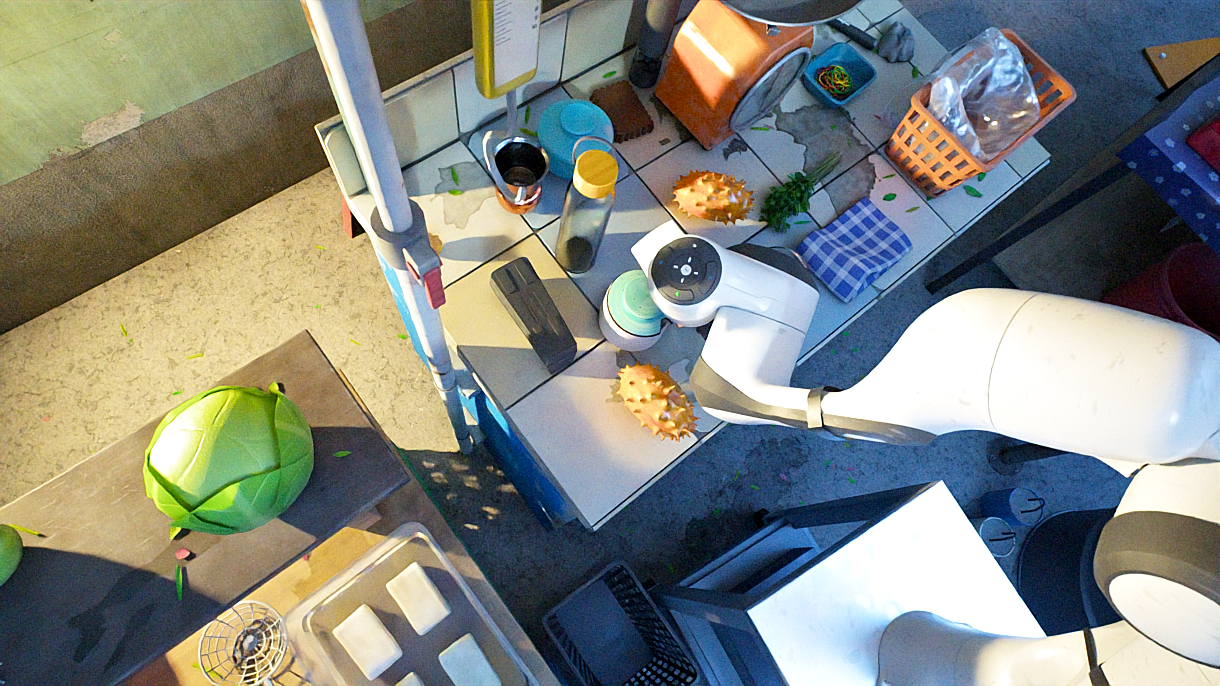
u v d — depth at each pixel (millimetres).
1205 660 388
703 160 1083
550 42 976
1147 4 2582
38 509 730
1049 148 2277
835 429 569
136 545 732
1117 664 566
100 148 1349
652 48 1022
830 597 942
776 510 1737
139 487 751
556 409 917
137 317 1649
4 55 1099
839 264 1015
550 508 1256
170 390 1607
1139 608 397
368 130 419
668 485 1716
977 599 973
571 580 1608
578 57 1057
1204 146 1289
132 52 1229
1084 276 1826
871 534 980
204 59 1334
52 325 1614
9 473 1501
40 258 1478
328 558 953
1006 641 760
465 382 1038
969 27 2403
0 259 1415
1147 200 1946
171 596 722
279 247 1760
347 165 907
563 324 887
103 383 1589
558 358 888
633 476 903
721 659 1394
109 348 1616
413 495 998
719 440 1774
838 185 1107
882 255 1046
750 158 1098
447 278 953
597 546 1642
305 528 763
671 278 638
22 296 1533
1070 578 1617
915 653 871
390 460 801
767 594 944
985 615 968
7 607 697
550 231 1001
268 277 1730
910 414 514
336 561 953
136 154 1415
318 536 763
